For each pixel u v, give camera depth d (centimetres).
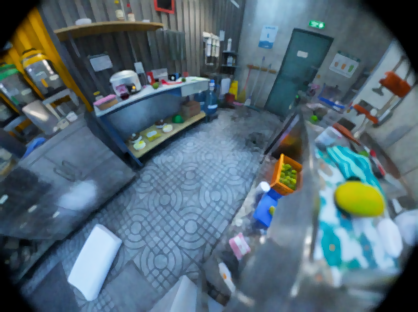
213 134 161.6
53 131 29.1
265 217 66.7
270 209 65.3
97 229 58.4
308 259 8.2
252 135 164.7
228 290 38.0
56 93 32.1
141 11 45.8
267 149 115.4
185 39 97.2
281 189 74.2
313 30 73.4
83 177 52.4
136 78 68.5
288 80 168.0
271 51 147.1
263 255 16.9
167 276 52.0
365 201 7.5
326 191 14.6
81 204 56.3
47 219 32.4
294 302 5.0
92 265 41.3
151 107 127.8
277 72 170.5
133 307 32.7
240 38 161.2
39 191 27.0
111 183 76.2
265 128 183.5
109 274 44.6
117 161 72.7
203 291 26.6
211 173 113.5
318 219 11.5
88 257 43.6
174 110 164.5
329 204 12.8
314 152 22.5
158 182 103.8
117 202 85.6
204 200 93.4
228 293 36.8
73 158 42.5
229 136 159.7
